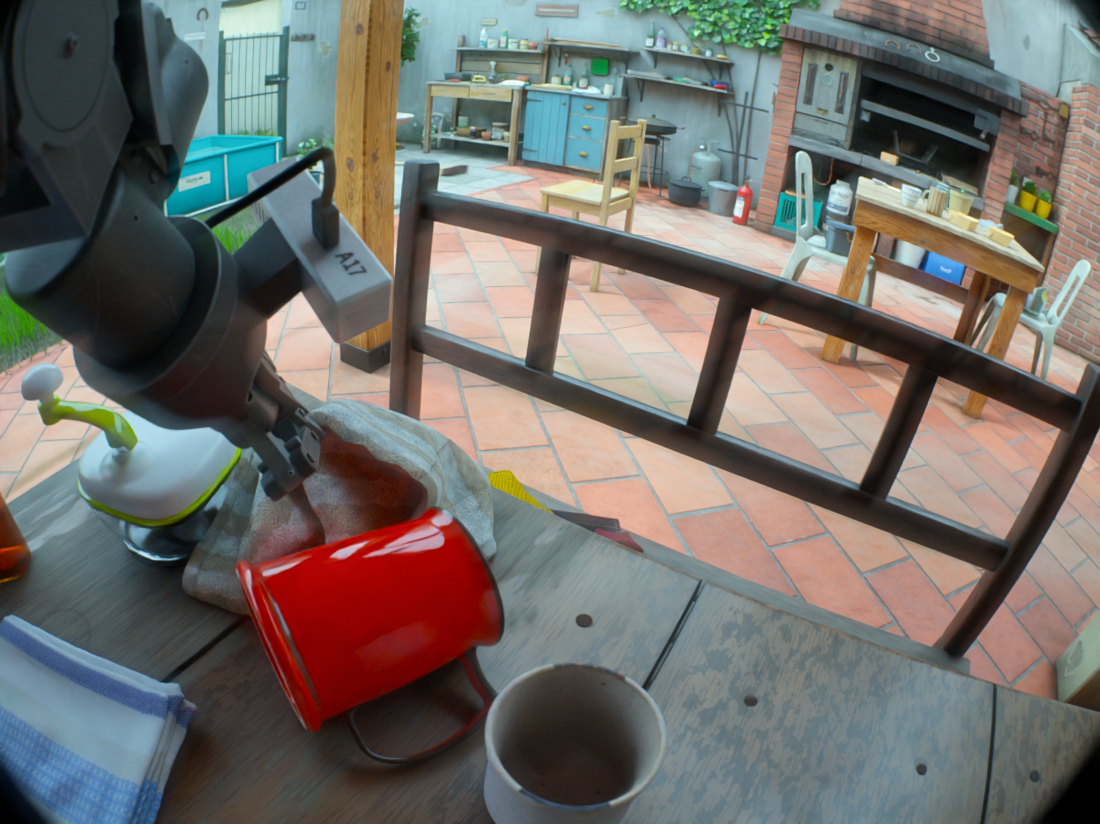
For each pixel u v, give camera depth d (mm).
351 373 2074
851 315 642
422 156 6026
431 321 2494
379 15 1465
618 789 232
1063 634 1128
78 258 121
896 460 667
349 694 235
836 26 3521
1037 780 204
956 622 677
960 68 3099
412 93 6576
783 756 260
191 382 180
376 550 269
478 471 432
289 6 5069
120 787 177
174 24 3981
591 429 1912
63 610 274
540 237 821
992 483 1790
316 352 2184
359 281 204
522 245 3472
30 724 185
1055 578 1335
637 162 2856
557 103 5273
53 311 125
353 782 235
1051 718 244
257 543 299
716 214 4808
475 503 412
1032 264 1780
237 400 208
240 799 211
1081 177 2773
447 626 265
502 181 5057
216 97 4846
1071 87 2752
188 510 307
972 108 3077
